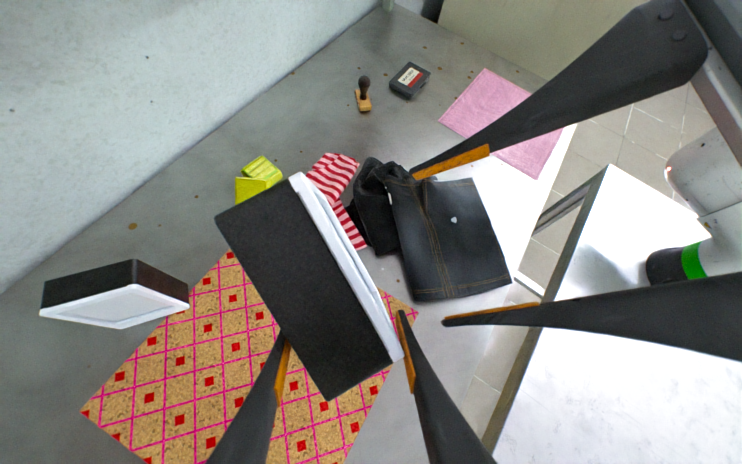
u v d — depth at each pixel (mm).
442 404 105
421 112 705
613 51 118
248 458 87
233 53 560
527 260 1544
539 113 128
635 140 2088
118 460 365
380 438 413
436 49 821
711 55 108
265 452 97
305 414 409
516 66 838
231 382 413
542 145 712
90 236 476
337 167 596
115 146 468
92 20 364
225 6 498
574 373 513
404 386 445
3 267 426
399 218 515
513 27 1062
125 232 486
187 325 436
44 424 370
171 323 434
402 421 425
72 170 434
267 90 691
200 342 429
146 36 423
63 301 322
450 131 691
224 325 443
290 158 595
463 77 784
